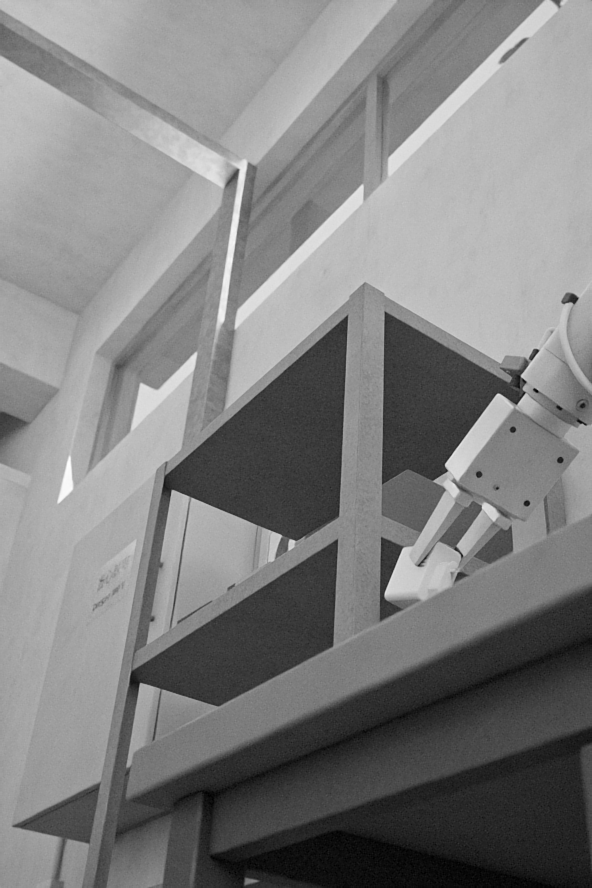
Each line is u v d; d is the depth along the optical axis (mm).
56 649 2344
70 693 2155
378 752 594
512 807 726
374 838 812
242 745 653
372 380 1241
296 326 2427
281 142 3130
